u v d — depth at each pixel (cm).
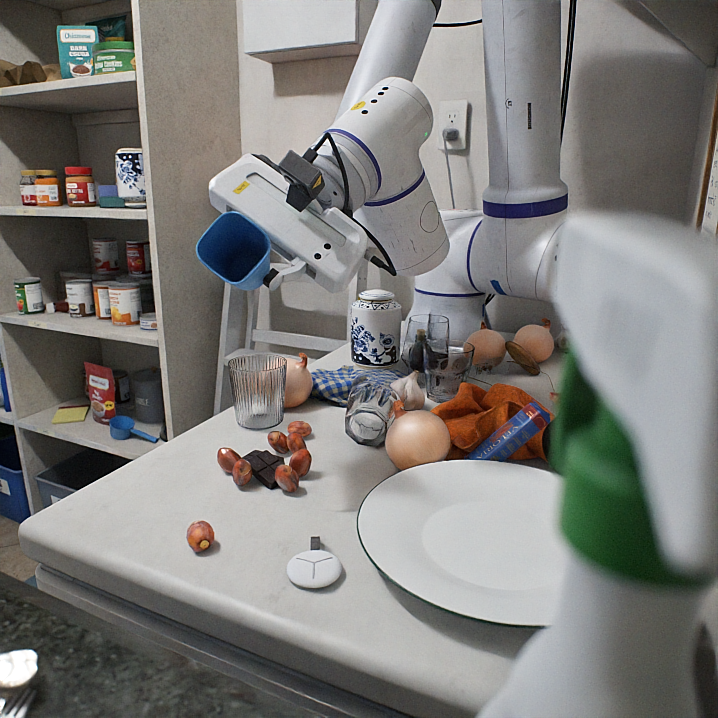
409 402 85.2
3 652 33.7
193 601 48.2
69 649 34.2
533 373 104.7
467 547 53.3
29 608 37.4
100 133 186.5
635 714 10.7
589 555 10.4
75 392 204.5
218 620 47.2
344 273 63.5
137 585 50.8
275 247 66.7
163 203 140.0
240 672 47.8
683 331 7.4
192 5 139.3
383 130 68.5
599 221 12.0
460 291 118.4
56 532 56.2
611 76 121.8
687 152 119.5
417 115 71.5
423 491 61.0
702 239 9.5
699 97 116.0
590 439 11.3
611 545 10.0
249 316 163.3
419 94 71.8
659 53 117.0
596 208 130.0
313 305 168.8
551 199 100.2
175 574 50.3
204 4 143.0
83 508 60.4
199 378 161.7
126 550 53.5
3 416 187.2
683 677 10.9
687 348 7.3
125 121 178.4
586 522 10.3
